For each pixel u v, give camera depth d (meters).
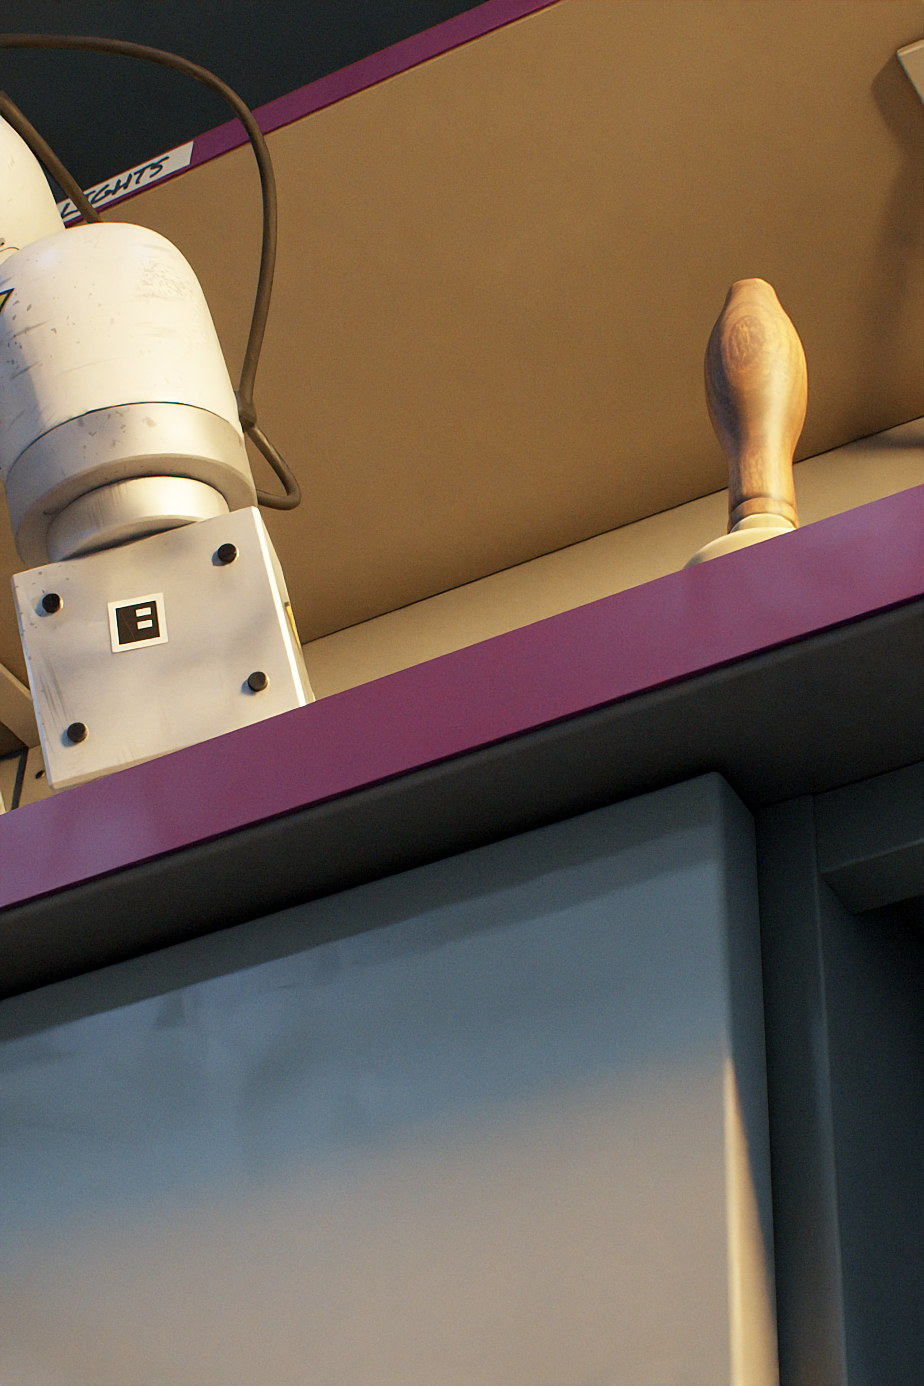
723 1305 0.431
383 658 1.245
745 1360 0.425
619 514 1.206
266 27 1.417
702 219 1.071
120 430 0.787
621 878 0.501
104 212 1.079
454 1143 0.483
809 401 1.147
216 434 0.803
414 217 1.076
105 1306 0.503
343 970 0.525
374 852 0.537
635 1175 0.457
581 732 0.505
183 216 1.079
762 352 0.636
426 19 1.410
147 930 0.561
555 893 0.507
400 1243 0.475
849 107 1.024
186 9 1.409
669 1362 0.430
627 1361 0.434
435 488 1.197
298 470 1.191
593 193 1.063
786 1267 0.453
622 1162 0.460
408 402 1.156
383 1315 0.467
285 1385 0.469
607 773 0.515
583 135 1.040
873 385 1.138
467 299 1.109
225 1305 0.488
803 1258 0.452
